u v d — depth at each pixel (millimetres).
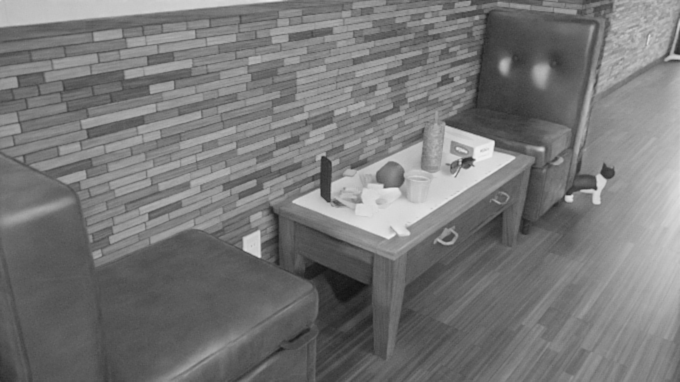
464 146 2285
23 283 791
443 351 1853
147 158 1484
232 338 1197
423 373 1758
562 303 2117
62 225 813
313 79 1908
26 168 884
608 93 4973
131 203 1483
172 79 1478
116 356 1117
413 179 1947
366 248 1682
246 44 1642
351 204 1833
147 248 1502
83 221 849
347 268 1798
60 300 842
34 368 844
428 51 2437
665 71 5956
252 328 1233
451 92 2709
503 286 2208
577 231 2641
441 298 2122
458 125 2584
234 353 1196
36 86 1220
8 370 869
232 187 1757
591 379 1757
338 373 1746
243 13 1593
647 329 1992
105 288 1318
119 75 1360
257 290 1333
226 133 1674
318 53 1895
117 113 1384
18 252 774
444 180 2101
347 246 1770
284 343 1311
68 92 1277
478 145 2262
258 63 1702
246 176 1788
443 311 2049
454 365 1795
